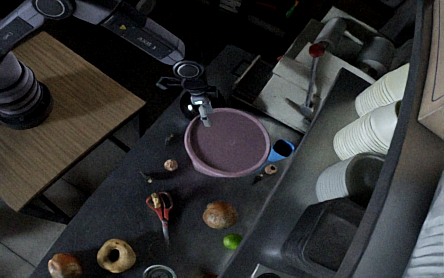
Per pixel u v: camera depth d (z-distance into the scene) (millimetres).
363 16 1713
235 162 819
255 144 854
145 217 894
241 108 1124
